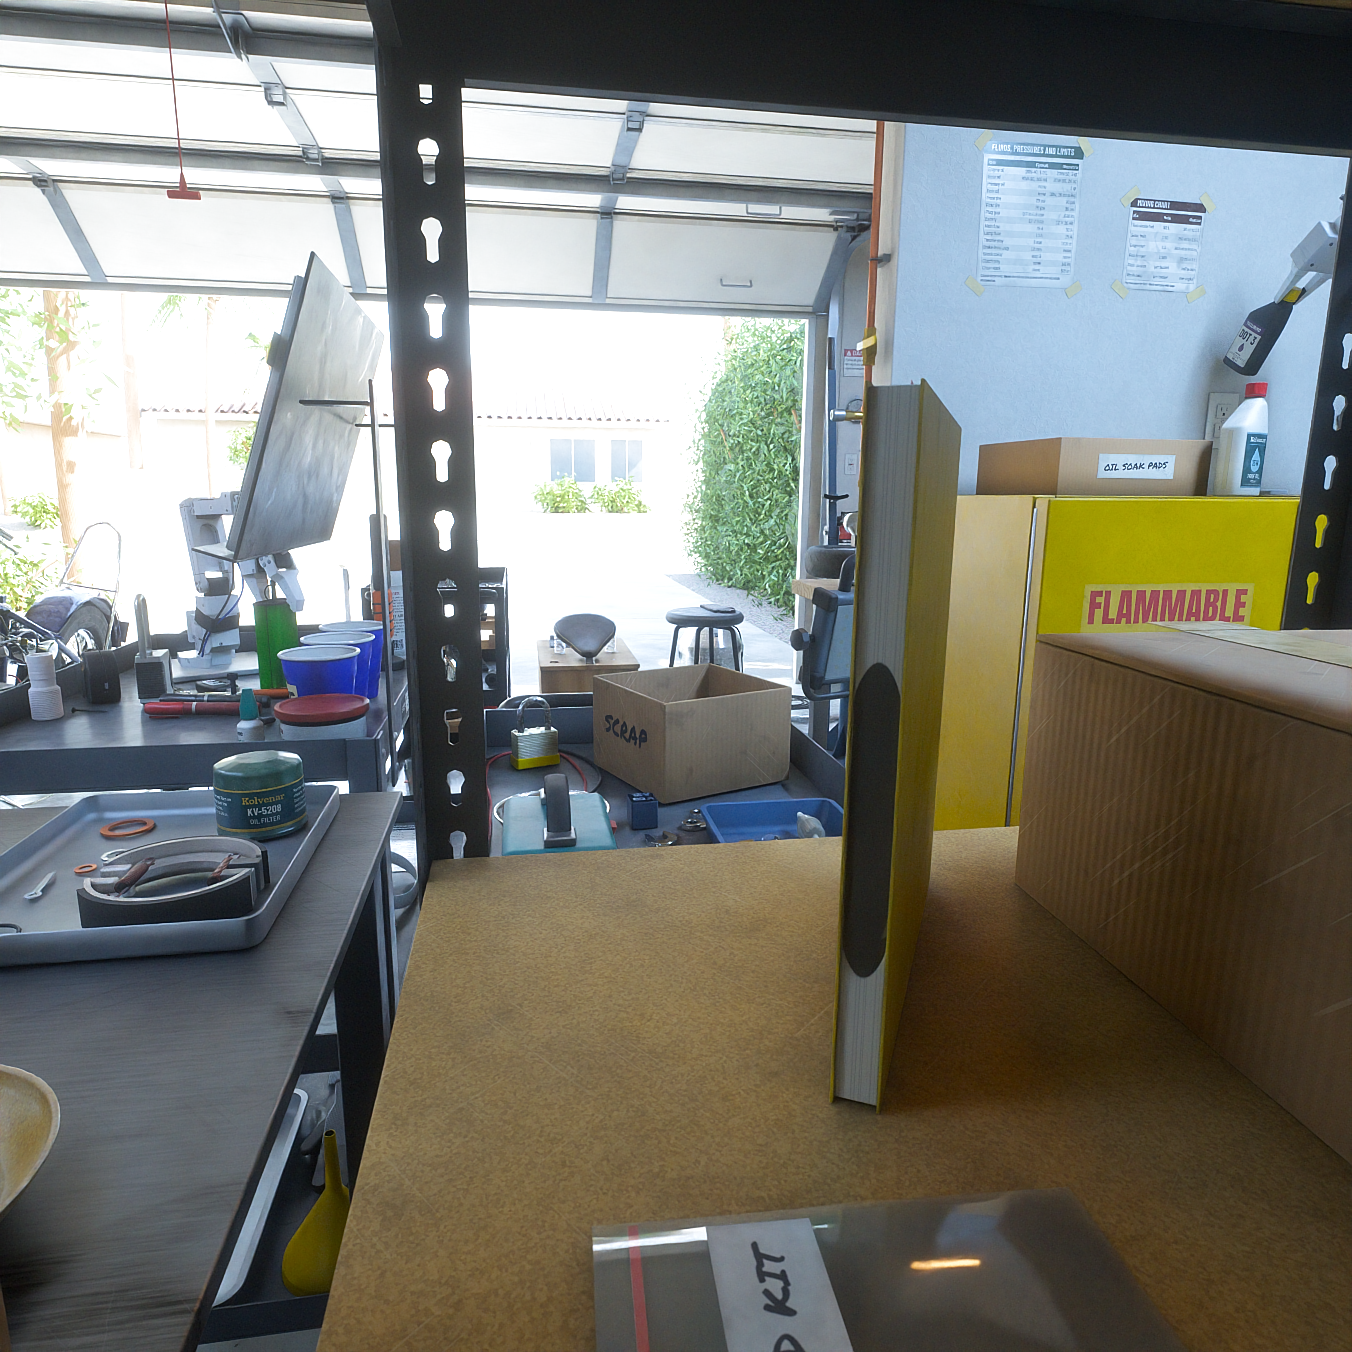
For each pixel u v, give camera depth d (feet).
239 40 8.406
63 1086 1.325
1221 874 1.140
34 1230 1.067
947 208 5.637
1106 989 1.304
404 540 1.531
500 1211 0.893
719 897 1.594
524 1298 0.797
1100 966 1.368
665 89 1.548
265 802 2.218
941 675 1.501
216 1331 3.197
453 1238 0.860
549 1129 1.009
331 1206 3.459
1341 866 0.965
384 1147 0.979
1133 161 5.771
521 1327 0.769
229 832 2.227
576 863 1.737
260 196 13.102
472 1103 1.051
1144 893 1.291
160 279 14.223
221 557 2.688
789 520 24.930
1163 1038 1.187
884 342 5.884
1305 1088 1.018
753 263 15.017
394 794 2.620
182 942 1.686
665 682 3.652
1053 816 1.524
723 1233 0.813
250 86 9.657
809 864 1.740
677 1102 1.055
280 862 2.117
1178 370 6.108
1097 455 4.913
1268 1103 1.061
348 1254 0.841
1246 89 1.714
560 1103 1.052
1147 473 4.999
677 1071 1.112
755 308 15.880
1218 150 5.849
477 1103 1.051
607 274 14.916
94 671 3.800
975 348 5.846
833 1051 1.042
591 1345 0.753
